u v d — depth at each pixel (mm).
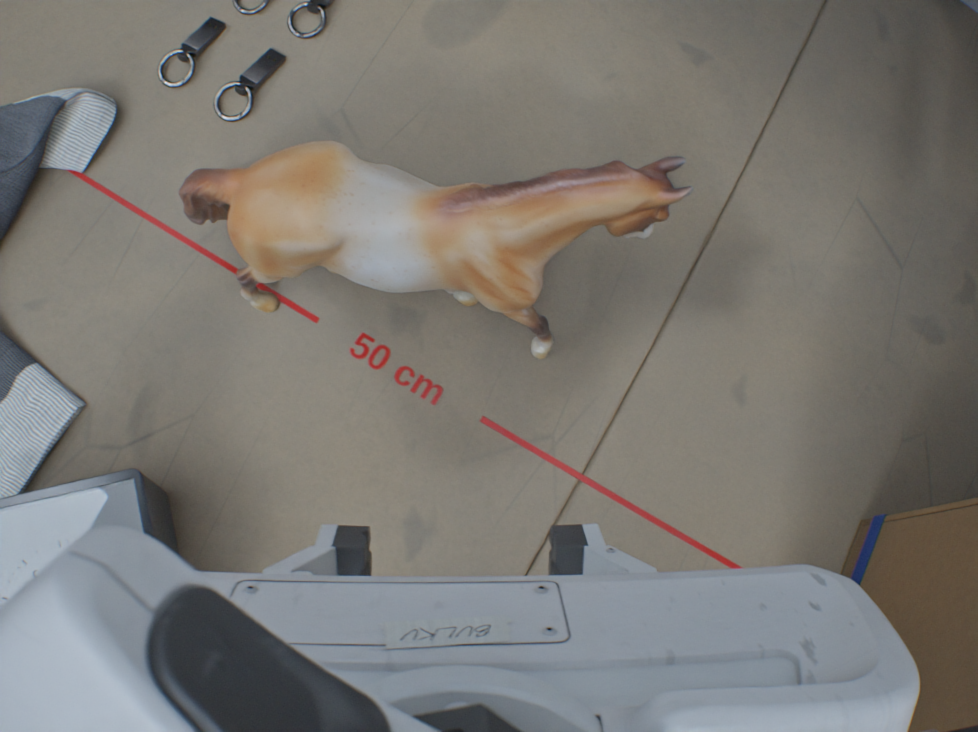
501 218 309
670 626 176
